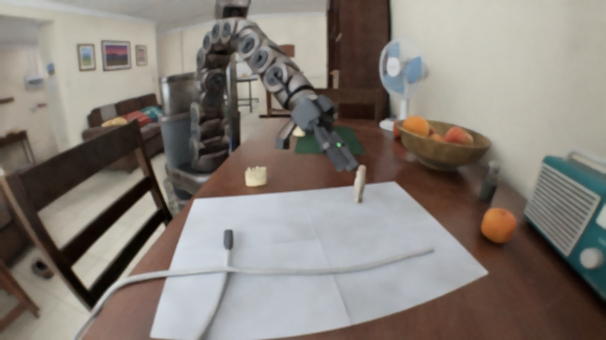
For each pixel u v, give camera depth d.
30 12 1.218
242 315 0.217
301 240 0.336
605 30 0.167
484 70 0.554
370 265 0.274
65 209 1.650
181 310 0.213
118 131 0.495
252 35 0.511
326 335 0.195
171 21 3.681
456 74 0.730
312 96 0.446
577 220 0.188
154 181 0.634
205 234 0.345
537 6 0.292
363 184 0.403
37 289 0.802
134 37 3.010
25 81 2.239
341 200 0.437
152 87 3.794
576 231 0.185
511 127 0.465
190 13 3.431
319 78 4.710
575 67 0.241
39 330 0.600
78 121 2.208
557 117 0.305
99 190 2.053
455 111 0.772
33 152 2.560
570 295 0.157
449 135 0.482
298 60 4.593
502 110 0.497
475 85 0.618
